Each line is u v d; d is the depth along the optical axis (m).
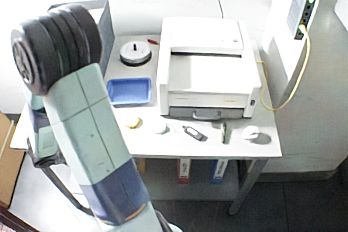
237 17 1.154
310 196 1.555
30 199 1.525
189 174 1.341
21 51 0.287
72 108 0.326
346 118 1.097
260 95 1.029
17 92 1.581
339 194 1.552
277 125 1.156
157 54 1.151
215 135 0.927
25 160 1.679
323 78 0.910
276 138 0.921
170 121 0.957
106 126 0.366
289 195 1.565
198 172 1.473
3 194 1.441
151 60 1.130
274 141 0.914
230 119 0.964
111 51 1.162
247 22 1.172
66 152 0.375
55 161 0.631
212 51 0.935
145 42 1.143
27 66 0.294
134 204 0.408
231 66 0.931
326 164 1.460
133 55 1.096
